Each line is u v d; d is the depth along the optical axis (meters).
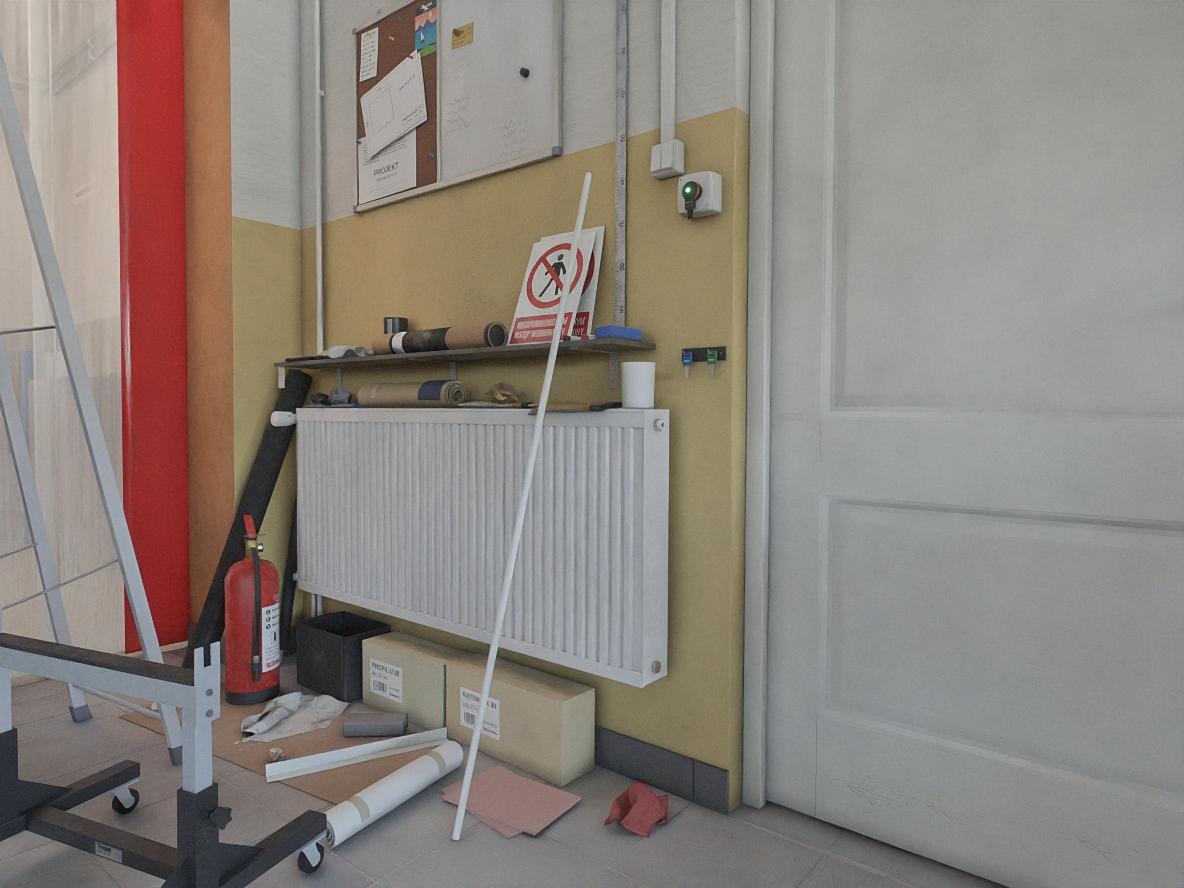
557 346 1.665
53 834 1.376
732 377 1.594
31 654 1.308
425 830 1.550
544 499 1.770
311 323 2.633
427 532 2.048
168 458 2.687
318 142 2.541
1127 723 1.245
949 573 1.415
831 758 1.565
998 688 1.366
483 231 2.070
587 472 1.685
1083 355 1.274
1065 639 1.299
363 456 2.231
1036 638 1.327
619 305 1.768
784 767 1.632
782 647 1.630
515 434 1.819
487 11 2.027
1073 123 1.277
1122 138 1.234
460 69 2.100
